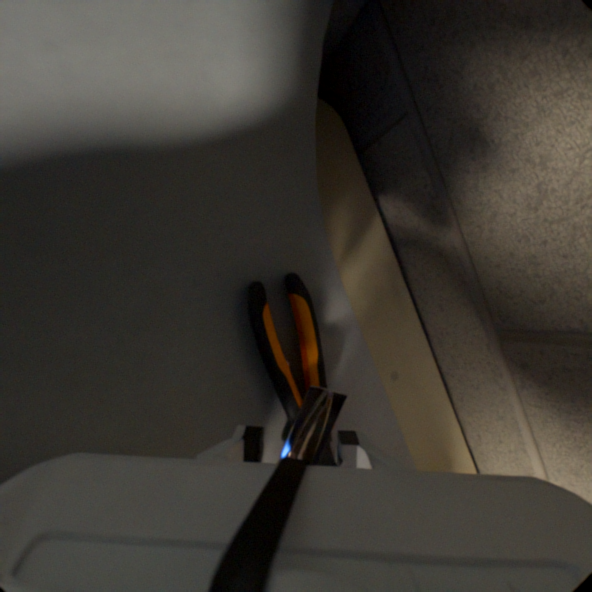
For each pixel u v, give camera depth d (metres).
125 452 0.204
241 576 0.059
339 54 0.281
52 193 0.160
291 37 0.171
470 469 0.321
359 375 0.276
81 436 0.196
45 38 0.120
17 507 0.090
